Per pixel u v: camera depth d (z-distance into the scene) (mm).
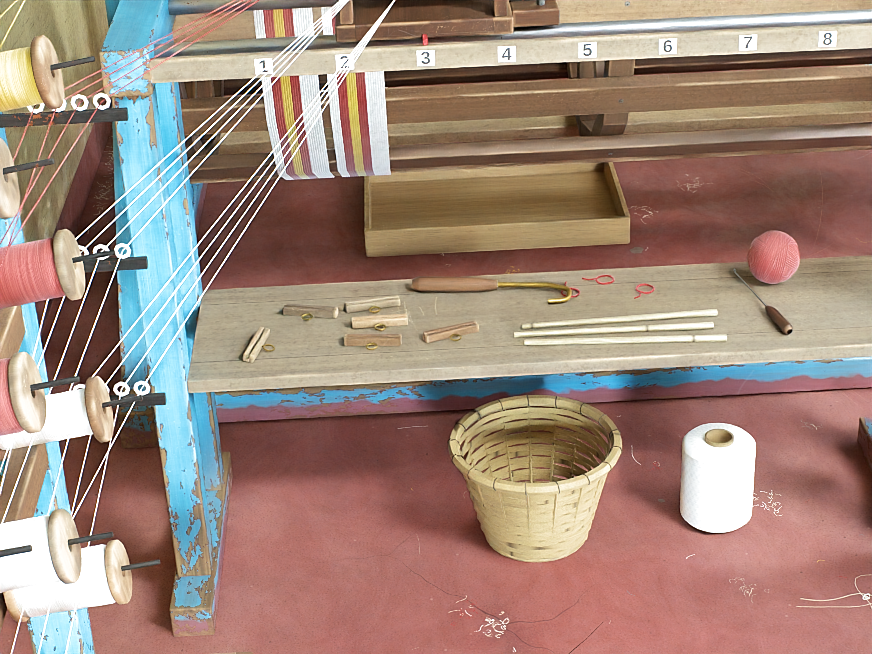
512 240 3496
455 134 3172
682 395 2964
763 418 2909
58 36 3575
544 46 2117
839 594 2483
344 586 2547
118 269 1778
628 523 2659
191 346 2565
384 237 3482
